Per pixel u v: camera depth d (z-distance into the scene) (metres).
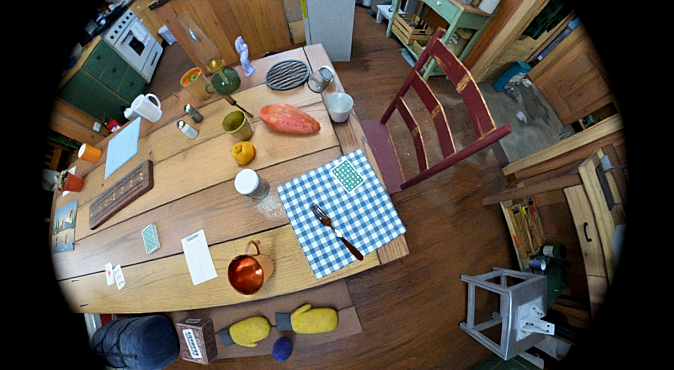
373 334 0.970
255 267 0.401
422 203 1.223
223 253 0.413
